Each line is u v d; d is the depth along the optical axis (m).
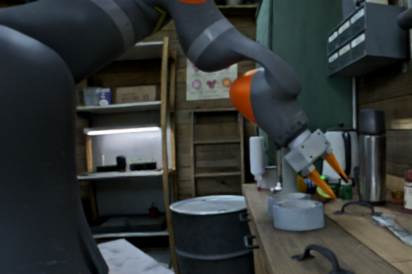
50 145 0.458
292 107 0.804
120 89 2.215
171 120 2.617
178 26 0.707
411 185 0.857
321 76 1.532
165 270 0.622
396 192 1.050
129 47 0.639
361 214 0.876
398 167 1.238
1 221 0.434
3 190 0.431
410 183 0.859
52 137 0.458
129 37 0.614
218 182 2.848
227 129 2.821
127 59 2.443
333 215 0.870
